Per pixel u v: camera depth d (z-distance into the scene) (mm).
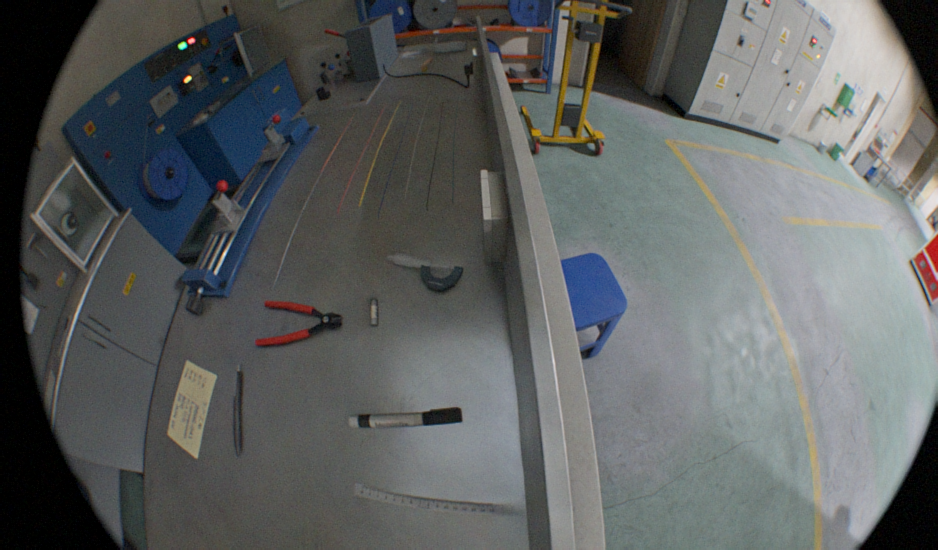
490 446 279
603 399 1049
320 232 462
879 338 912
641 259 1458
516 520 227
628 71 3281
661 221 1629
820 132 2783
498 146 385
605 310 805
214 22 1256
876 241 1631
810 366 975
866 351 898
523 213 288
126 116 731
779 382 969
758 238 1566
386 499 236
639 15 2598
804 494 548
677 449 885
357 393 309
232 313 362
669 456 873
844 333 1038
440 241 446
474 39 2359
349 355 338
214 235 452
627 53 3189
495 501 241
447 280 393
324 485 237
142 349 799
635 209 1685
